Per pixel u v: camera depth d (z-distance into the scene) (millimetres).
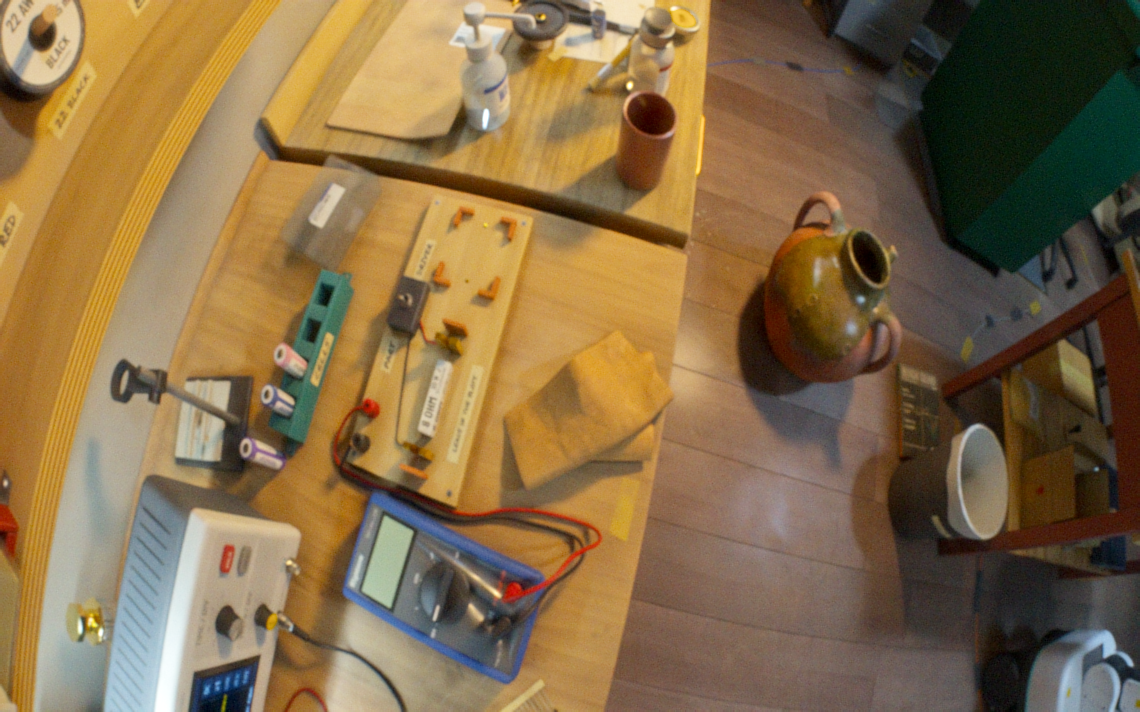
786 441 1219
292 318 467
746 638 1071
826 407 1243
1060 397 926
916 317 1325
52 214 164
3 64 92
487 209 484
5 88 108
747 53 1678
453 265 466
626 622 1098
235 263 492
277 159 567
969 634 998
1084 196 797
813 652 1045
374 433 418
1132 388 443
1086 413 978
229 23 194
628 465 419
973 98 1174
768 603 1094
